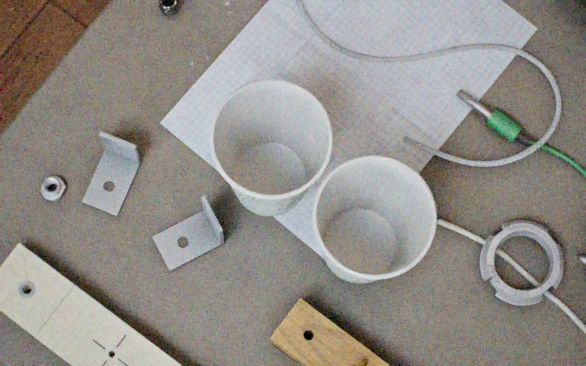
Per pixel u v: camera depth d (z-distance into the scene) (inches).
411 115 40.06
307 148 38.28
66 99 39.99
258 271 38.87
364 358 37.39
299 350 37.40
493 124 39.62
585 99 40.33
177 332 38.40
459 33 40.71
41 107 39.91
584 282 38.99
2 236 38.95
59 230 39.03
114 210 39.09
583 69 40.56
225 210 39.28
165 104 40.01
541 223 39.38
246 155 39.41
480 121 40.09
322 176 39.55
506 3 41.02
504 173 39.72
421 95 40.21
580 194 39.62
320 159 36.65
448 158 39.64
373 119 40.00
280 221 39.20
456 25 40.77
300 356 37.36
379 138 39.87
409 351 38.41
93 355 37.40
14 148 39.59
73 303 37.74
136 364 37.37
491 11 40.91
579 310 38.79
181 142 39.74
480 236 39.25
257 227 39.18
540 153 39.90
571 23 40.91
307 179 39.02
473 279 38.94
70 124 39.81
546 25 40.87
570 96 40.34
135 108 39.96
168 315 38.51
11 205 39.18
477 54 40.56
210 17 40.70
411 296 38.79
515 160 39.54
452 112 40.11
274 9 40.77
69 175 39.43
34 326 37.56
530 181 39.68
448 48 40.45
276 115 37.66
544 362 38.40
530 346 38.51
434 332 38.55
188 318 38.50
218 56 40.41
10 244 38.90
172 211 39.24
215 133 35.58
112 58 40.32
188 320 38.49
